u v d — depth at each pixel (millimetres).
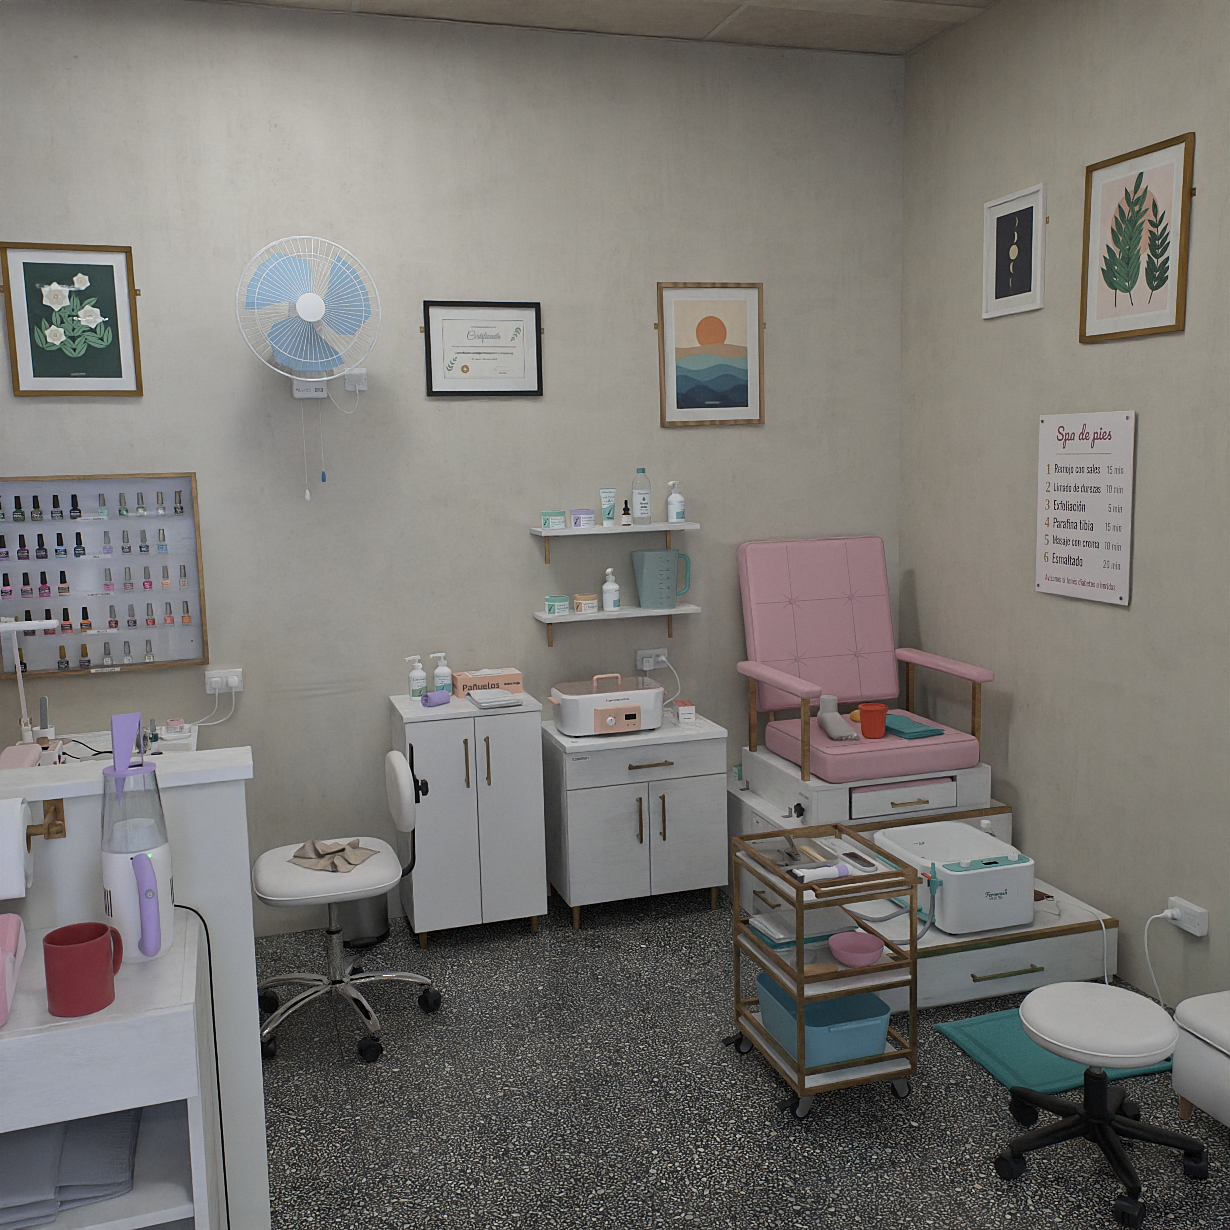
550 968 3905
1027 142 3911
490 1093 3166
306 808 4223
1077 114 3685
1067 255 3762
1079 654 3823
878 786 4003
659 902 4439
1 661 3848
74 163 3772
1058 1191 2712
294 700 4166
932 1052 3321
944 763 4035
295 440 4063
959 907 3544
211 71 3855
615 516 4431
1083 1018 2714
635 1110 3067
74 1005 1612
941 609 4542
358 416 4115
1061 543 3843
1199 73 3238
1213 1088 2850
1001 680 4218
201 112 3860
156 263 3873
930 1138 2920
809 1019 3305
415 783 3524
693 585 4556
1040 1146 2739
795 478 4628
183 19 3815
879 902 3856
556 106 4189
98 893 1945
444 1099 3143
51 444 3846
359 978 3565
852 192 4555
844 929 3218
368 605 4202
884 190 4593
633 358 4379
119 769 1762
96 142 3783
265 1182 2084
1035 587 4008
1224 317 3203
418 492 4206
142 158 3826
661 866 4228
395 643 4246
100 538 3916
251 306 3737
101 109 3776
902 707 4854
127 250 3828
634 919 4287
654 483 4461
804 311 4556
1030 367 3962
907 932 3619
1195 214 3275
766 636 4416
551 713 4449
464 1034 3484
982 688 4328
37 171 3745
